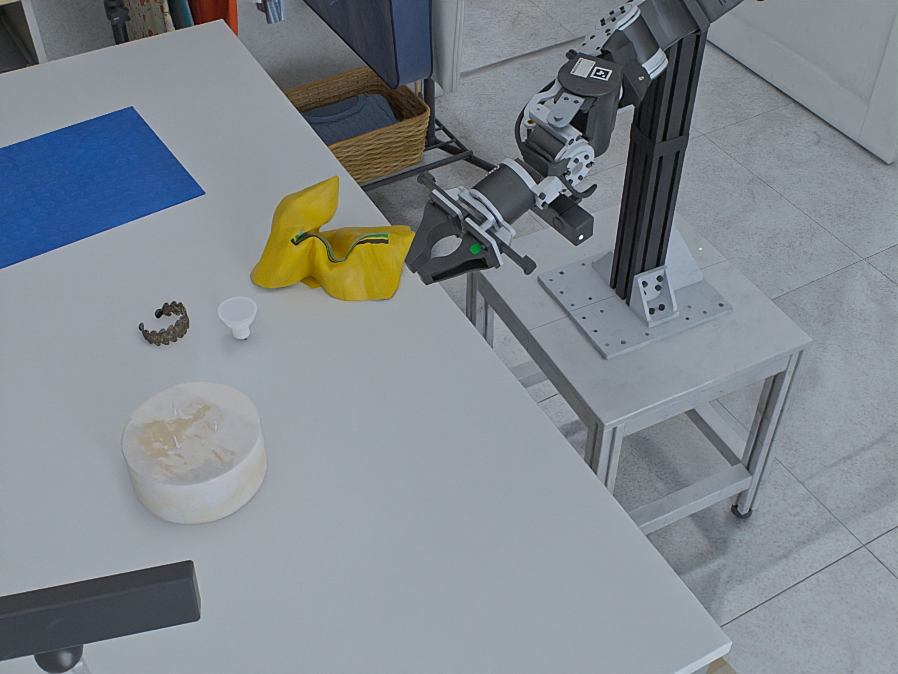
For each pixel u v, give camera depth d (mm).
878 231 2758
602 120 1185
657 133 1597
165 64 1877
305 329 1417
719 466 2218
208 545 1179
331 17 2545
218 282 1480
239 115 1768
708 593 2007
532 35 3440
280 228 1437
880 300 2575
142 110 1776
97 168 1657
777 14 3116
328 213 1463
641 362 1759
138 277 1486
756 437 1978
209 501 1175
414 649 1092
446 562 1165
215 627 1109
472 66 3306
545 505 1220
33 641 612
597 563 1166
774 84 3224
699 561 2056
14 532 1189
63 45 2533
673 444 2258
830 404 2340
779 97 3195
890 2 2764
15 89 1818
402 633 1105
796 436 2276
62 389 1339
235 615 1118
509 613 1122
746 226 2768
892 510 2143
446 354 1386
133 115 1759
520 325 1831
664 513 1958
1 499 1220
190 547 1177
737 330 1813
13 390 1337
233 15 2167
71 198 1604
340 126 2692
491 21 3502
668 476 2199
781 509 2143
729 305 1841
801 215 2802
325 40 2886
